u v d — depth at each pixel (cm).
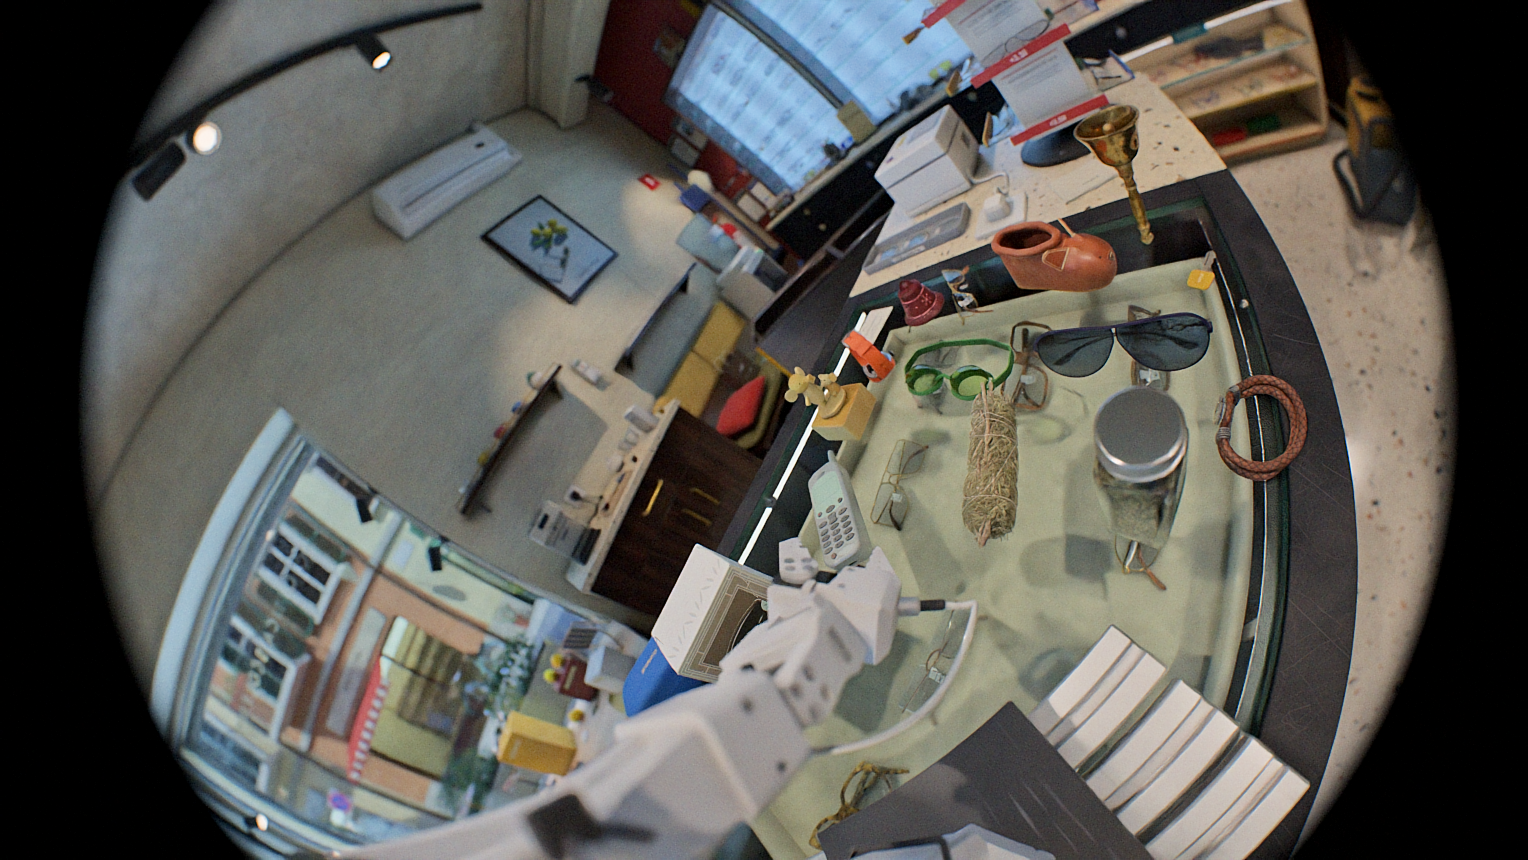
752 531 52.0
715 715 7.0
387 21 49.4
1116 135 16.0
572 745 102.8
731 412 184.4
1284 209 40.6
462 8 73.0
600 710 108.7
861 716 31.7
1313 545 5.5
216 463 42.8
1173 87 65.3
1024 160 45.2
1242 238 13.7
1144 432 10.9
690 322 220.5
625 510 120.8
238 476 50.6
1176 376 24.2
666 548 126.9
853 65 144.1
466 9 75.2
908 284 45.7
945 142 52.3
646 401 185.7
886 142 146.1
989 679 25.1
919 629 34.1
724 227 249.6
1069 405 34.3
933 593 35.7
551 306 164.9
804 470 58.8
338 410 87.5
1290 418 8.6
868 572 18.1
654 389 190.9
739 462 160.7
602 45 177.4
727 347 222.5
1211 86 50.8
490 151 139.2
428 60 83.3
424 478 107.3
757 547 53.7
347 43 40.3
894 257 61.7
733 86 183.4
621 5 144.7
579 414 160.4
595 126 216.1
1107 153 18.1
